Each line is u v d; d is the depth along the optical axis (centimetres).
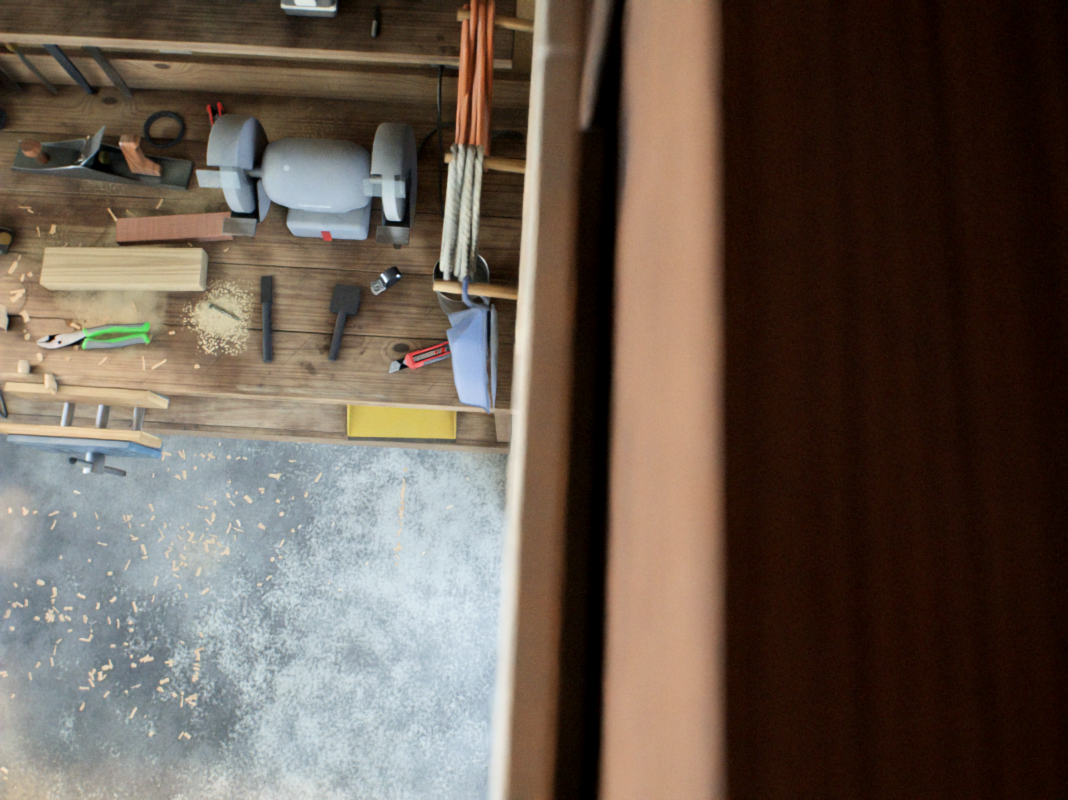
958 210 11.1
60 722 211.6
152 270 140.8
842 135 11.3
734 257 10.8
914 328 10.7
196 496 226.0
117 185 148.0
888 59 11.6
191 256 141.5
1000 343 10.6
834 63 11.6
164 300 142.8
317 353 141.0
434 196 148.4
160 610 218.7
